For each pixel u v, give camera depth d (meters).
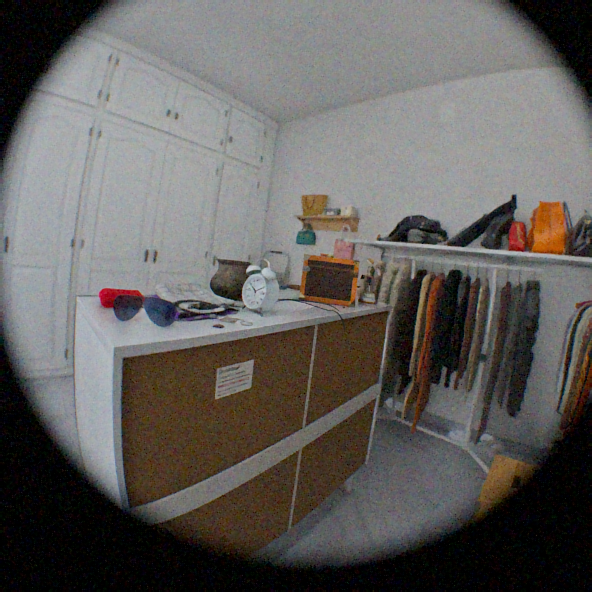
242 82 2.521
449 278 1.656
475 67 1.873
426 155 2.190
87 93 1.821
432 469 1.461
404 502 1.206
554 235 1.331
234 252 3.008
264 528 0.760
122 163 2.090
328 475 1.021
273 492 0.780
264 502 0.752
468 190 1.971
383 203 2.396
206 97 2.583
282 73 2.325
